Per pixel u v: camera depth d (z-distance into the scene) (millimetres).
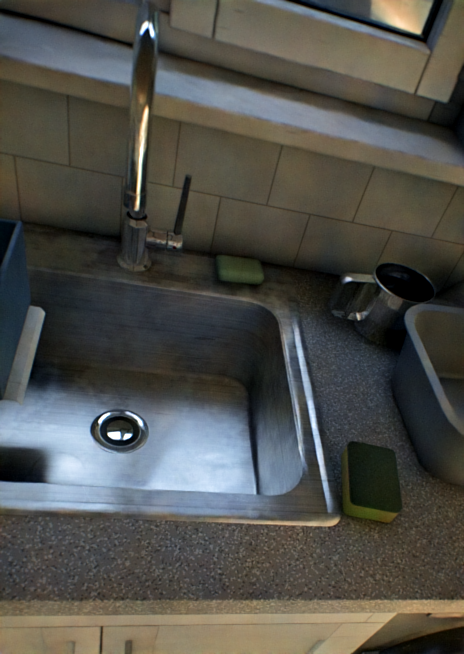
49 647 715
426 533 663
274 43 776
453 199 889
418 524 669
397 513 643
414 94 853
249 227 891
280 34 768
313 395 760
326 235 917
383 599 590
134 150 527
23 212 832
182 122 754
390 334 865
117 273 821
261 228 894
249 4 738
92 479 783
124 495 586
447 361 850
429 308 775
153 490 599
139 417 875
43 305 829
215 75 790
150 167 798
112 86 687
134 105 507
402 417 786
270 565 581
